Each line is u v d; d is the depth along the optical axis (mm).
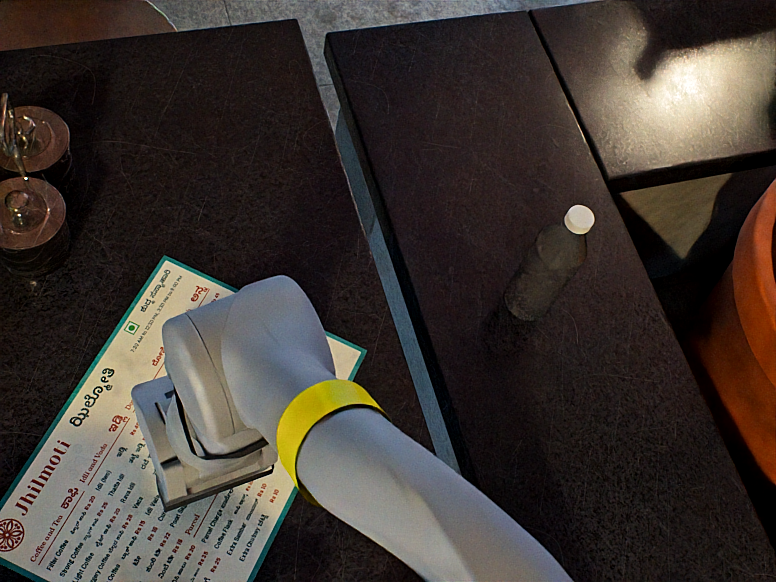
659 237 1625
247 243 867
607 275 1259
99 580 710
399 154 1301
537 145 1346
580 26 1471
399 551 307
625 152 1365
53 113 828
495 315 1204
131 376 789
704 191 1501
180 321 436
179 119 921
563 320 1216
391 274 1393
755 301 1167
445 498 297
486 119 1354
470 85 1379
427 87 1365
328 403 343
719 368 1326
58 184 837
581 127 1381
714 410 1373
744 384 1267
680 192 1477
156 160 895
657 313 1243
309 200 900
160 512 741
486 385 1156
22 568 706
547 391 1164
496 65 1406
